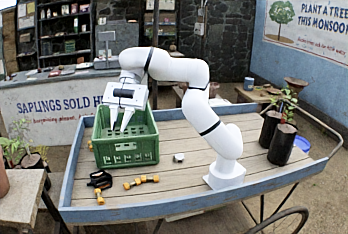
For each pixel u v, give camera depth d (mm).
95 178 868
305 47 3111
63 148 2231
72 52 3380
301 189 1829
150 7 3653
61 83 1988
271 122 1085
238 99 2832
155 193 822
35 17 2747
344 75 2428
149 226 1106
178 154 1038
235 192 781
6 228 1060
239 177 849
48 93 1977
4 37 2841
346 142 2453
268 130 1107
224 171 830
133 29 3392
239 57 4688
